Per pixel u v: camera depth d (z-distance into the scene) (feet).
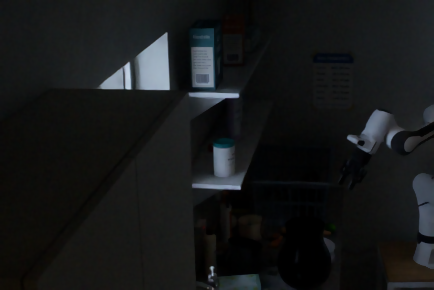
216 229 12.410
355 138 10.085
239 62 10.786
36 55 5.315
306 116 13.667
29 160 4.085
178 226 5.197
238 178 10.017
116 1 7.079
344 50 13.184
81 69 6.226
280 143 13.907
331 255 11.039
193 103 9.886
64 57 5.844
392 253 11.699
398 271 11.144
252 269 10.871
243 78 10.119
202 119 11.363
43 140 4.405
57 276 3.034
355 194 13.964
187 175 5.437
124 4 7.331
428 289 14.301
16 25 4.970
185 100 5.297
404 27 12.882
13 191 3.667
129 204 4.021
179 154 5.163
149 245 4.450
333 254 11.100
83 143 4.334
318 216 12.735
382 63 13.139
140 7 7.886
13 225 3.291
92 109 4.993
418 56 12.992
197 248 11.140
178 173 5.150
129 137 4.414
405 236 14.050
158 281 4.685
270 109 13.102
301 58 13.358
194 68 9.507
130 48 7.584
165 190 4.801
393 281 10.939
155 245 4.589
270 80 13.576
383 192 13.859
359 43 13.101
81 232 3.303
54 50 5.639
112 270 3.756
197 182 9.922
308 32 13.195
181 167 5.236
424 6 12.713
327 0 12.968
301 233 10.033
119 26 7.200
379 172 13.756
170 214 4.954
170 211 4.952
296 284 10.202
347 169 10.351
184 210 5.372
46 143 4.352
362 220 14.097
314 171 13.513
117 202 3.811
